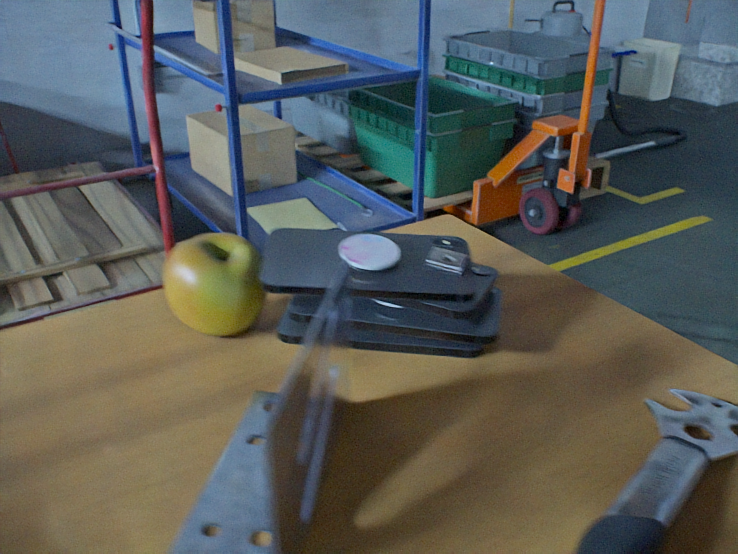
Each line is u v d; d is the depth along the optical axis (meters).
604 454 0.400
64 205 2.387
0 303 1.809
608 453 0.400
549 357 0.484
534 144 2.606
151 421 0.424
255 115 2.702
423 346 0.484
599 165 3.065
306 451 0.331
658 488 0.350
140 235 2.175
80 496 0.371
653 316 2.216
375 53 3.708
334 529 0.352
